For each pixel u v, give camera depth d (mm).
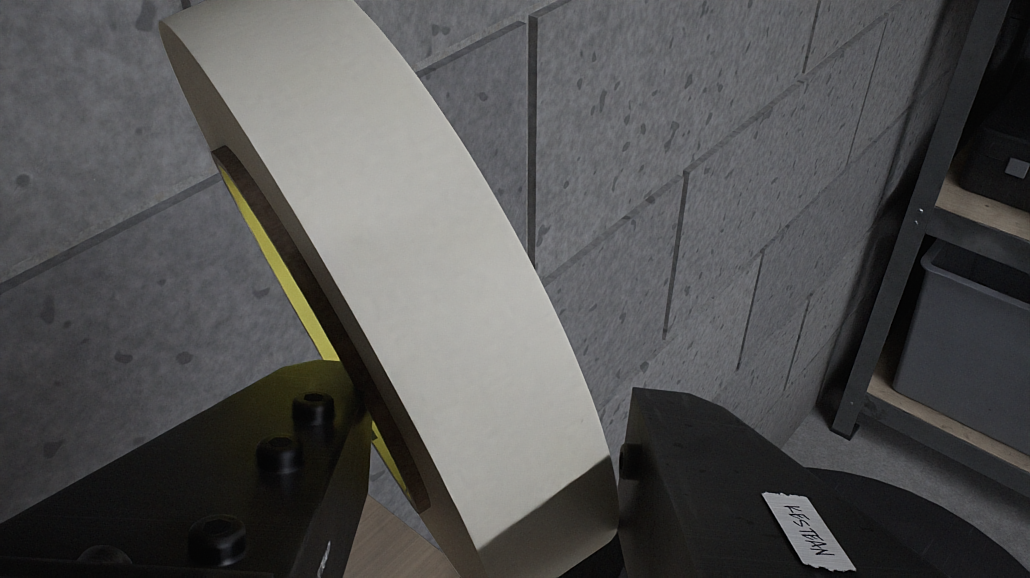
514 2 522
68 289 378
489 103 546
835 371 1788
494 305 123
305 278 140
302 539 101
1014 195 1348
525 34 544
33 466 403
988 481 1645
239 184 149
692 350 1044
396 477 195
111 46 345
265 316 476
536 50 560
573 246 707
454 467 125
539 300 125
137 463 114
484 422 125
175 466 114
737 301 1096
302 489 111
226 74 128
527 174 625
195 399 462
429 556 537
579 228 702
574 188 669
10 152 333
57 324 381
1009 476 1524
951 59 1415
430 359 120
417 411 120
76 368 398
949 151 1302
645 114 705
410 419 122
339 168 121
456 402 122
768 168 976
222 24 137
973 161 1363
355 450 137
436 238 121
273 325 483
